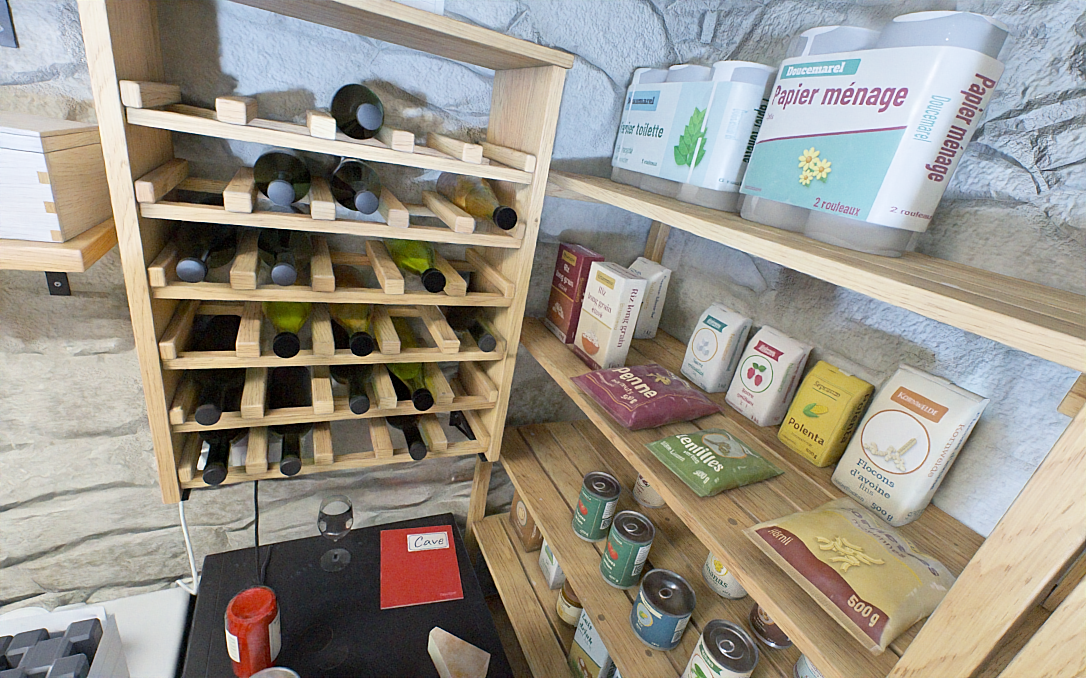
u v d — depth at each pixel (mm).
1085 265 558
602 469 1130
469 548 1355
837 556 487
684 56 1056
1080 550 301
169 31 706
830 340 827
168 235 717
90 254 581
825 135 560
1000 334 317
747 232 506
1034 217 595
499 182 896
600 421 742
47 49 664
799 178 591
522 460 1106
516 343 884
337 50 798
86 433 888
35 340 797
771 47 916
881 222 520
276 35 758
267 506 1106
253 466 779
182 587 966
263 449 806
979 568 328
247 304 813
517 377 1246
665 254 1191
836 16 806
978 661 330
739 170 726
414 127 895
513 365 902
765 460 684
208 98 756
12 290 758
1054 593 558
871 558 484
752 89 679
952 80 466
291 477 1100
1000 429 628
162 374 667
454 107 909
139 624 901
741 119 694
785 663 755
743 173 731
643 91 864
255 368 833
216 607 966
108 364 855
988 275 563
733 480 614
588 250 975
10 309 767
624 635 749
